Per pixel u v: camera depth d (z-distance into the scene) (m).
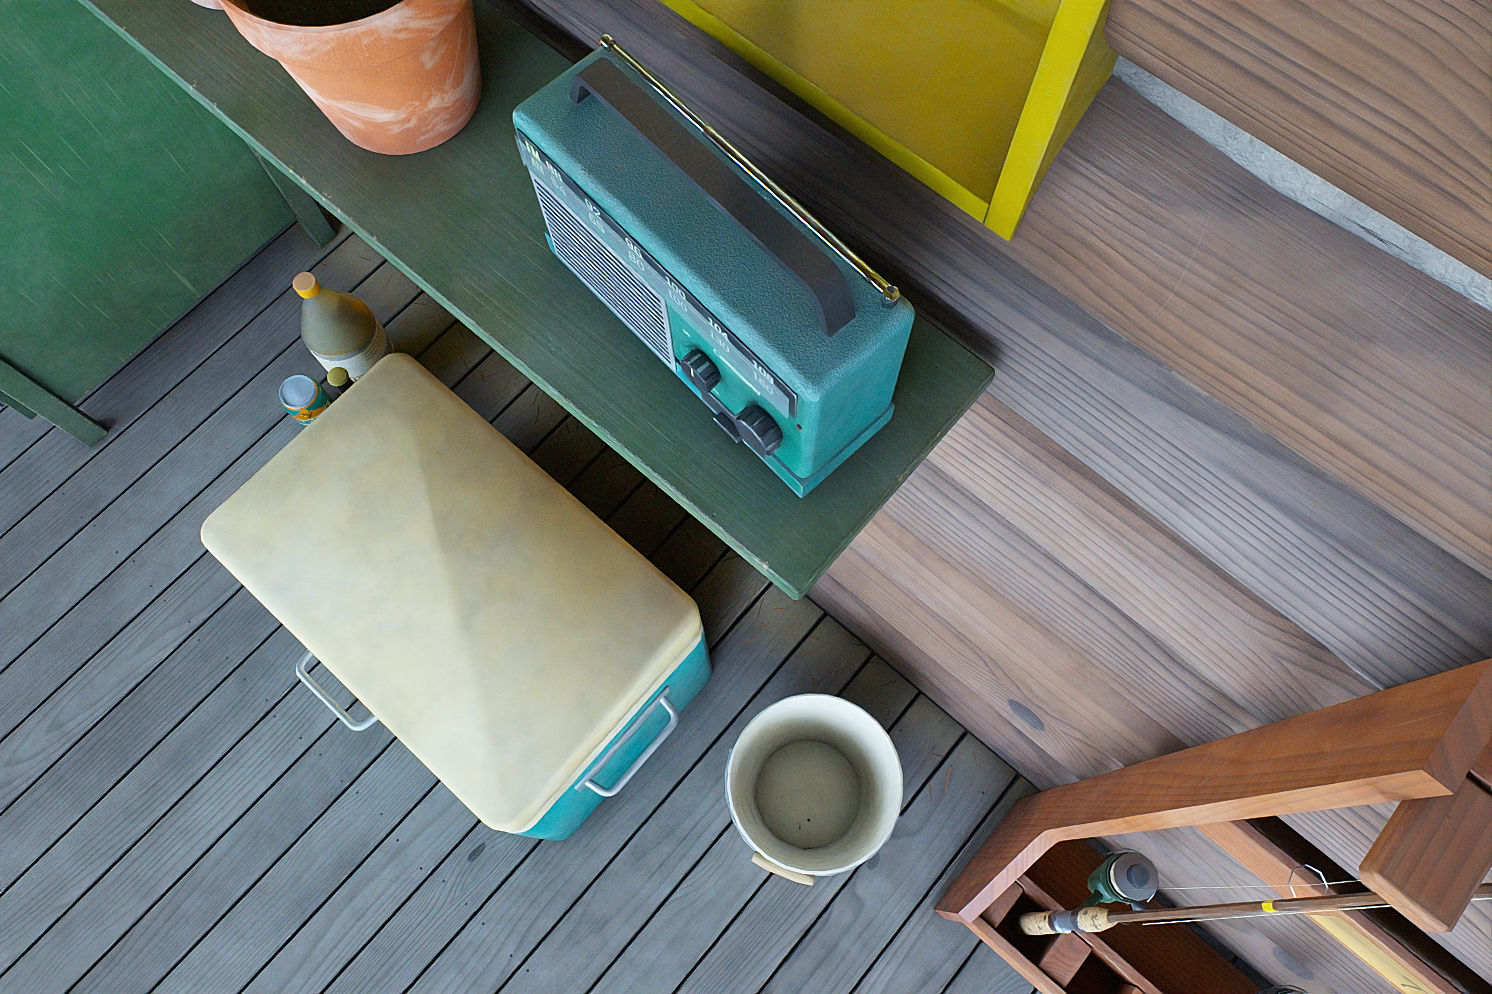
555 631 1.252
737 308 0.530
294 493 1.316
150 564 1.667
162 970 1.466
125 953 1.475
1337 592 0.626
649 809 1.531
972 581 1.002
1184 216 0.499
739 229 0.545
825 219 0.723
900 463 0.653
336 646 1.249
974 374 0.673
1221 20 0.390
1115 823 0.978
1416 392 0.473
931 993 1.443
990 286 0.675
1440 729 0.534
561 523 1.297
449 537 1.293
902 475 0.651
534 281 0.700
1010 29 0.595
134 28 0.778
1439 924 0.527
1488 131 0.353
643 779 1.545
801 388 0.517
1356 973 1.140
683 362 0.594
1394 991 1.126
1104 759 1.215
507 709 1.221
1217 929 1.335
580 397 0.671
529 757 1.202
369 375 1.370
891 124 0.574
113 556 1.673
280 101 0.753
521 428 1.738
